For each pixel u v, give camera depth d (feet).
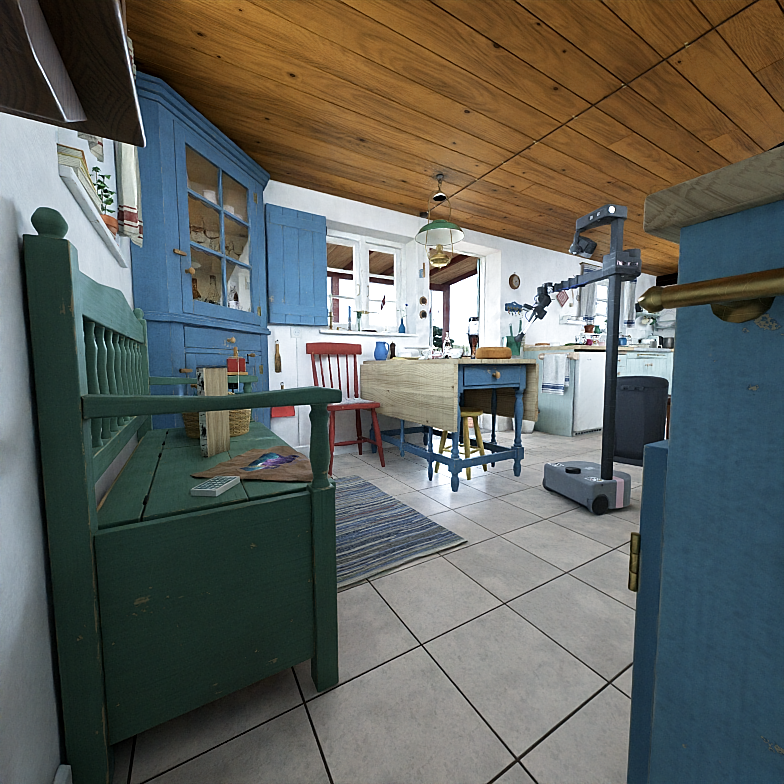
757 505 0.739
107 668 1.899
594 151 6.873
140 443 3.961
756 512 0.741
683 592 0.859
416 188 8.288
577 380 10.867
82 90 1.125
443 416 6.223
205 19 4.215
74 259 1.749
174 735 2.216
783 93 5.415
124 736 1.958
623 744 2.150
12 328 1.516
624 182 8.085
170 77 5.053
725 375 0.774
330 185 8.125
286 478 2.671
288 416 8.414
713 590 0.808
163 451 3.588
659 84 5.227
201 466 3.049
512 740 2.176
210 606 2.139
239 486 2.543
